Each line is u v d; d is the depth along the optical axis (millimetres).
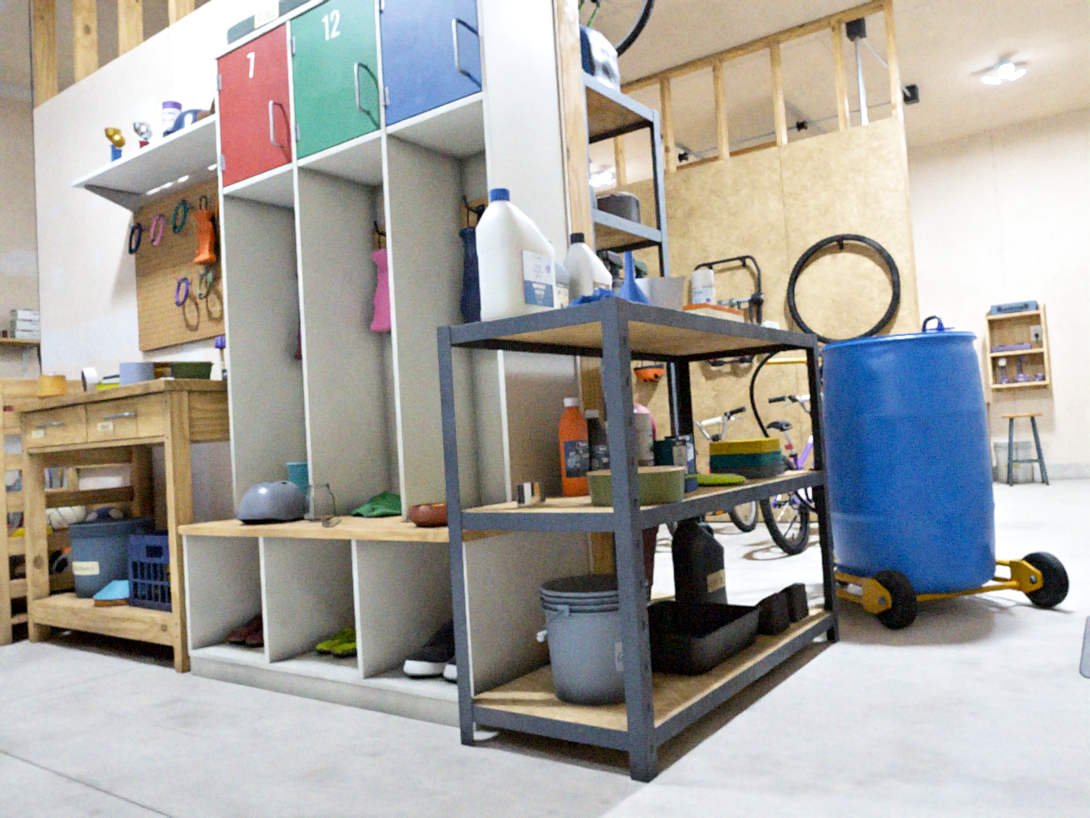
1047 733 1687
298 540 2458
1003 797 1421
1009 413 7683
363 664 2132
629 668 1597
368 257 2760
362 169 2619
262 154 2650
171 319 3480
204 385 2721
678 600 2351
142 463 3568
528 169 2240
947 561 2684
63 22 4851
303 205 2562
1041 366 7522
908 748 1661
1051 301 7487
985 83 6628
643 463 2374
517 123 2216
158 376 2981
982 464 2745
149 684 2496
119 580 3047
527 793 1566
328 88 2470
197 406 2728
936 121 7432
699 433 5878
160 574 2805
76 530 3151
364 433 2691
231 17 3275
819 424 2504
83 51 4026
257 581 2771
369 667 2147
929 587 2698
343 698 2177
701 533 2531
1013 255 7658
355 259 2714
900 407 2722
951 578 2684
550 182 2319
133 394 2719
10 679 2650
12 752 1959
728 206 5747
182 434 2658
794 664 2293
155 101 3588
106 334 3827
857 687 2061
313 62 2508
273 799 1607
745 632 2121
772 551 4352
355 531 2120
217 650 2549
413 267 2383
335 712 2123
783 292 5529
